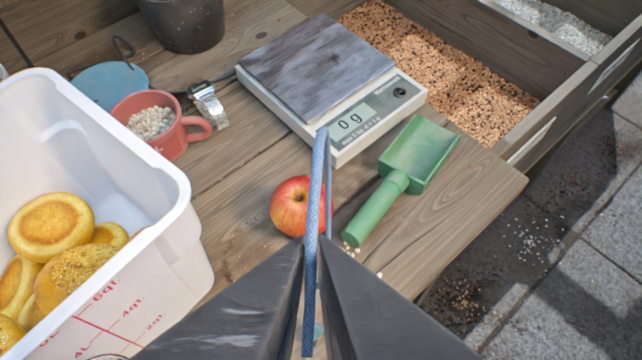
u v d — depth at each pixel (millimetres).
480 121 801
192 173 527
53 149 414
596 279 1324
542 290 1309
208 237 479
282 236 479
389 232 479
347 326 70
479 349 1222
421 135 549
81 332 287
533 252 1376
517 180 513
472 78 855
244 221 490
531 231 1416
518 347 1221
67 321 267
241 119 572
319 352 411
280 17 688
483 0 800
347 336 70
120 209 497
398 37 924
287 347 90
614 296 1294
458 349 64
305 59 566
